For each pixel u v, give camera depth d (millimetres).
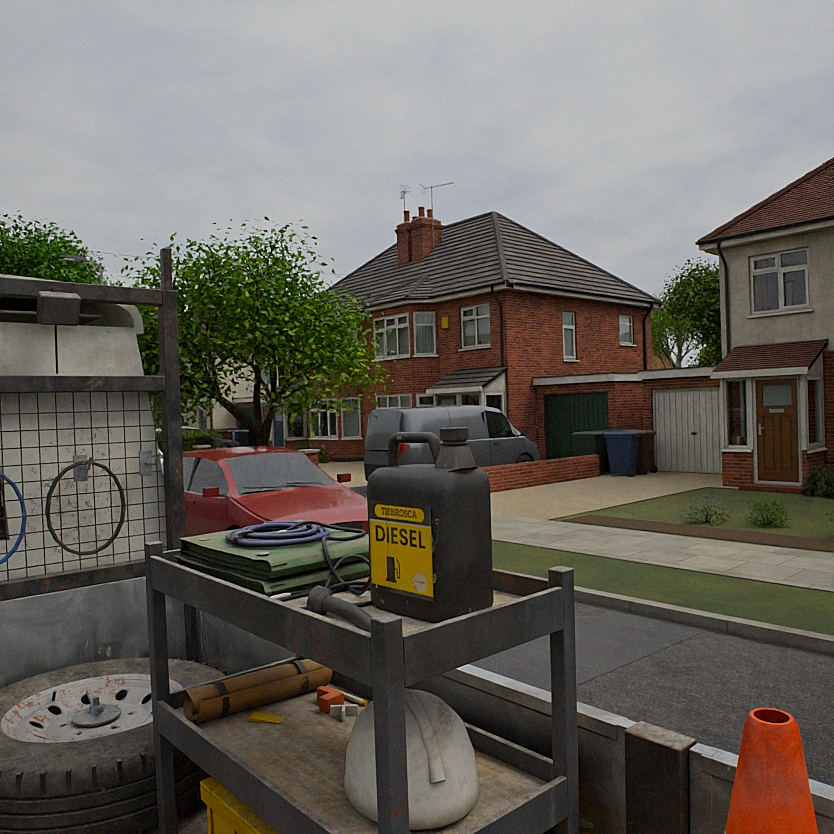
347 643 928
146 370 11554
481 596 1077
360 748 1087
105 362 2262
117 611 2206
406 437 1149
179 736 1368
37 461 2127
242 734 1368
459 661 952
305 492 8744
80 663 2131
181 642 2341
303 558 1250
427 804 1021
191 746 1326
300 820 1037
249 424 12401
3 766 1458
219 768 1238
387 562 1108
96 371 2243
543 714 1241
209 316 11594
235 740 1343
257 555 1268
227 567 1321
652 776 1061
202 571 1389
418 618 1071
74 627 2121
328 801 1121
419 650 905
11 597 2010
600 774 1156
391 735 874
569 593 1110
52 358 2158
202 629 2296
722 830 1000
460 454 1064
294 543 1325
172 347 2333
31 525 2113
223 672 2001
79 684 1946
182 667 1996
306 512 8095
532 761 1181
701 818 1022
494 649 997
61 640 2096
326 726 1394
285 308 12033
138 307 10686
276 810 1090
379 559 1121
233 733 1373
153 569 1433
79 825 1458
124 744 1533
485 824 985
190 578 1297
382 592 1120
